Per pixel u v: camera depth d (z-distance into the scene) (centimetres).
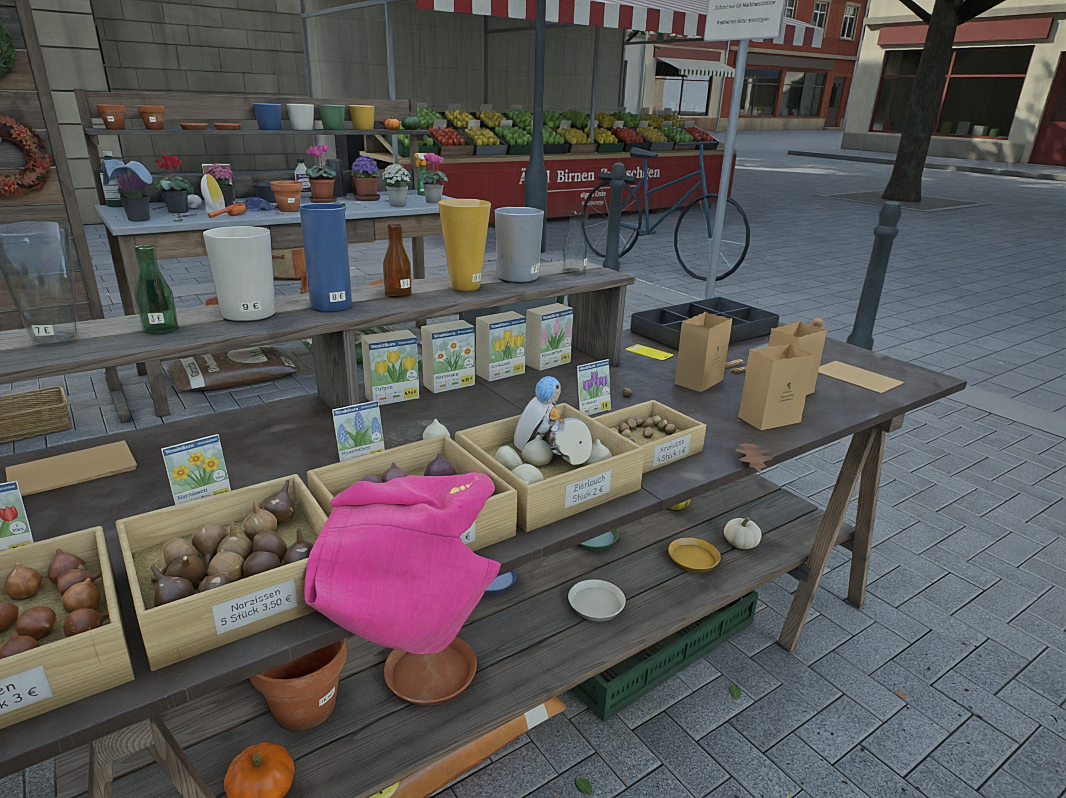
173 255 300.3
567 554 188.7
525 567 183.0
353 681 146.3
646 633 161.9
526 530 113.0
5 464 128.2
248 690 143.4
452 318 471.0
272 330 128.2
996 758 166.2
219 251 125.8
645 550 191.4
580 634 160.9
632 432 141.2
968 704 180.7
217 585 87.5
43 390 313.6
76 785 123.4
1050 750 168.8
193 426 144.5
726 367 184.7
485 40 952.9
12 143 281.5
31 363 109.9
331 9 743.0
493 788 154.7
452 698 141.9
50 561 94.6
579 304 189.7
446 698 139.9
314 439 140.8
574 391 167.5
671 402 163.2
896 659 194.3
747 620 203.0
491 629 161.6
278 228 320.7
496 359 170.3
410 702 140.6
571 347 196.5
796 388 150.7
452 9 577.4
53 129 286.6
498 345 169.2
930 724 174.6
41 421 297.2
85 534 95.9
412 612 97.1
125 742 83.7
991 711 178.9
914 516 262.2
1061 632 206.7
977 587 224.8
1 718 76.2
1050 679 189.6
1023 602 218.5
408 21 889.9
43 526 111.0
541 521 114.3
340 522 98.7
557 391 122.3
